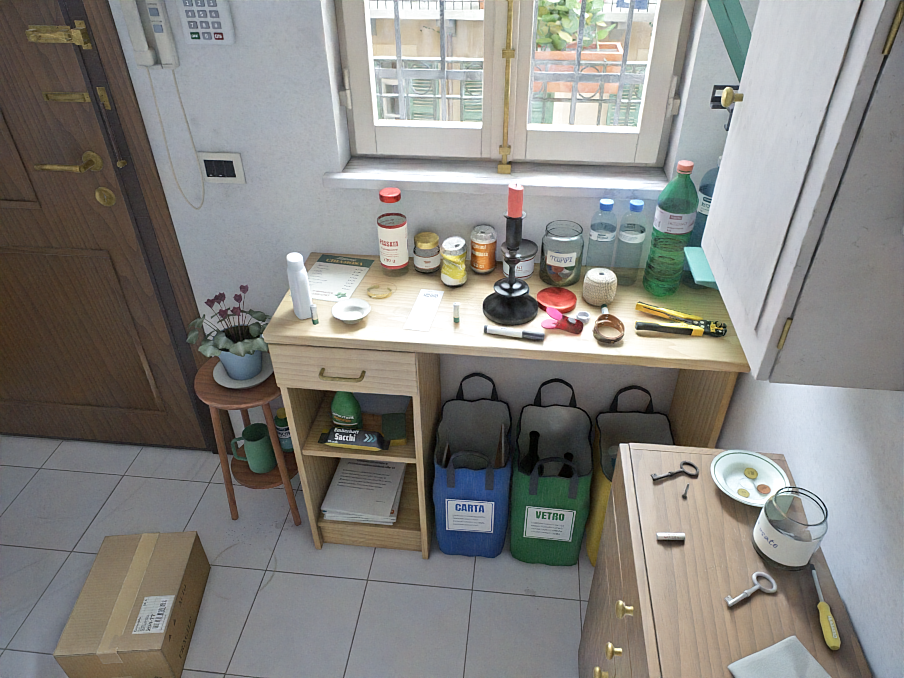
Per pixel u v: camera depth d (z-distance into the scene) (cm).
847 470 96.1
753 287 85.6
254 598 184.0
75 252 183.5
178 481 218.7
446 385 199.9
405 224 159.2
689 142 148.5
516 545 189.1
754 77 90.0
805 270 74.0
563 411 192.6
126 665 158.1
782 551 94.7
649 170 161.4
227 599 183.7
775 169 80.4
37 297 195.6
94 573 171.4
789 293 75.9
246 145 160.9
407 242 162.9
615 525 117.5
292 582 187.8
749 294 86.9
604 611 124.2
